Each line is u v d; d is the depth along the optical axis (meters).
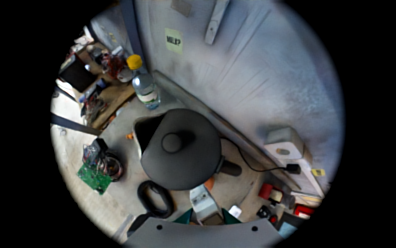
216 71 0.190
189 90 0.312
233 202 0.291
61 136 0.654
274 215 0.286
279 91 0.132
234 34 0.108
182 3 0.093
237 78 0.172
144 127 0.134
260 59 0.116
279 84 0.124
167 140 0.093
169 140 0.093
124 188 0.224
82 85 0.278
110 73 0.376
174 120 0.122
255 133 0.269
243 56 0.130
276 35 0.074
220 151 0.127
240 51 0.126
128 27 0.155
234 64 0.152
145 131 0.138
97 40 0.411
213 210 0.100
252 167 0.358
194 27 0.128
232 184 0.316
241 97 0.204
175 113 0.127
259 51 0.107
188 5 0.094
